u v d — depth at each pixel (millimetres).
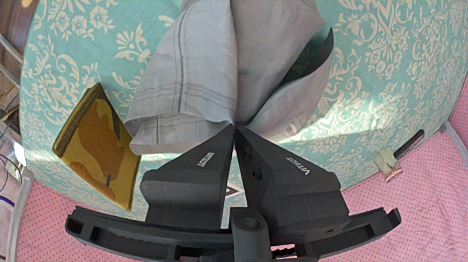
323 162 329
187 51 111
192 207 60
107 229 55
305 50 148
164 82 127
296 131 201
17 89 650
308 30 106
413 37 120
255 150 76
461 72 143
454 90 192
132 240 58
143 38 121
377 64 159
